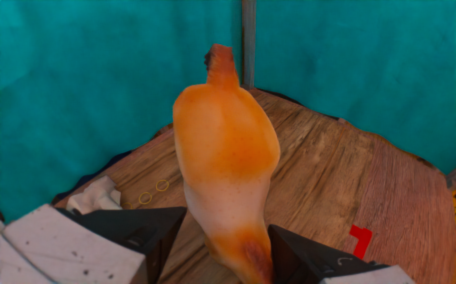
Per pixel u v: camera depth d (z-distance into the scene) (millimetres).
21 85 168
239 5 483
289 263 58
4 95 145
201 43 446
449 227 175
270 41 542
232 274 214
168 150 439
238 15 504
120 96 345
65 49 215
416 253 170
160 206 313
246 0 449
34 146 224
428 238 182
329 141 445
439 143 297
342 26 349
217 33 481
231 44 532
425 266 141
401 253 184
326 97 512
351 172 357
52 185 286
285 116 542
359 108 456
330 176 355
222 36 497
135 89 376
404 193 285
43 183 268
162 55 389
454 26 140
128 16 275
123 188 342
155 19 322
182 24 380
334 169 369
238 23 526
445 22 155
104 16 229
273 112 561
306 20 420
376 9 267
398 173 333
